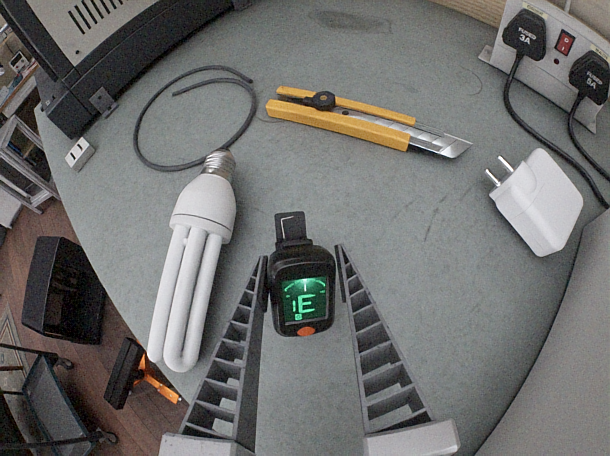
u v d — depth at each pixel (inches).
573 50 6.75
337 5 14.67
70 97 11.40
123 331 44.84
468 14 12.99
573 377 3.87
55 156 13.52
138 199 10.62
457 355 6.79
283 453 6.38
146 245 9.69
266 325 7.99
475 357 6.65
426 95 10.57
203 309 7.44
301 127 10.70
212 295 8.58
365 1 14.60
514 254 7.58
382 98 10.77
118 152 12.09
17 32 6.59
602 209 7.35
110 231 10.25
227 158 8.85
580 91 7.29
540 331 6.45
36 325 31.25
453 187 8.81
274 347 7.71
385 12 13.75
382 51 12.09
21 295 52.21
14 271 56.08
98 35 10.60
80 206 11.20
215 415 3.68
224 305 8.40
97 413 38.39
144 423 37.35
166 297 7.17
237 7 16.09
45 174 56.63
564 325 5.57
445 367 6.73
